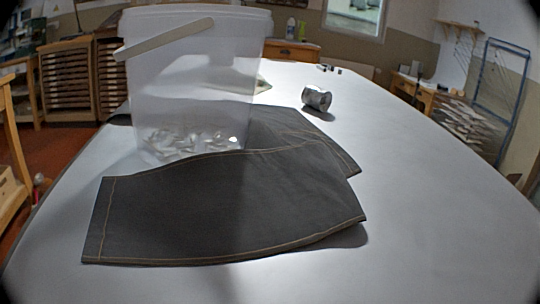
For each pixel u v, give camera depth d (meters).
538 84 1.395
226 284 0.187
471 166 0.437
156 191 0.264
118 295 0.155
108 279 0.164
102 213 0.222
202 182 0.275
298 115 0.522
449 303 0.173
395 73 2.915
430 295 0.184
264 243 0.225
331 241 0.241
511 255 0.219
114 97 2.216
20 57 1.722
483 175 0.409
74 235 0.191
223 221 0.239
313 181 0.295
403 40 2.886
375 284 0.197
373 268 0.213
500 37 1.771
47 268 0.150
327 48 2.861
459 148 0.514
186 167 0.284
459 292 0.183
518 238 0.246
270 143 0.349
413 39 2.887
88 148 0.326
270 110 0.528
